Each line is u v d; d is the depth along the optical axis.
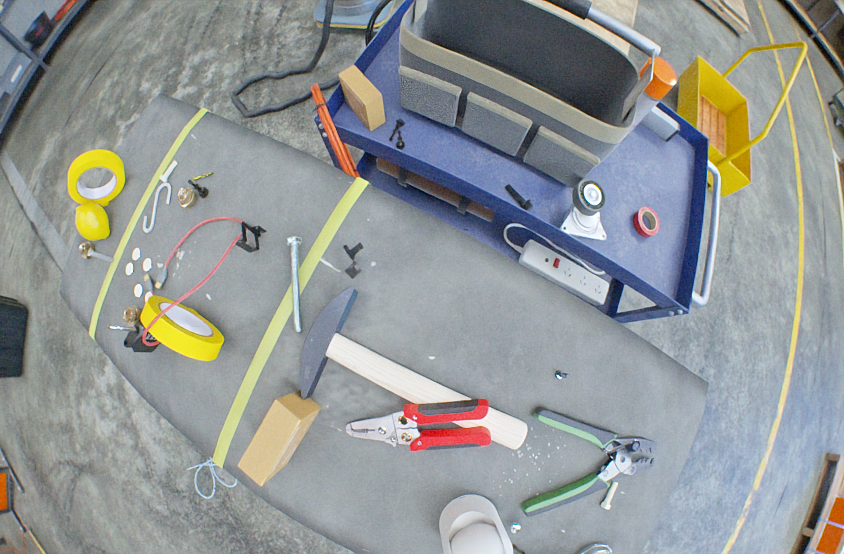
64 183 1.264
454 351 0.417
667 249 0.589
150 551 0.992
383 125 0.613
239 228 0.439
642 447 0.388
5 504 0.821
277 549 1.040
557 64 0.562
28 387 1.070
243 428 0.399
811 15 1.760
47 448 1.024
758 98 1.462
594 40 0.463
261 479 0.311
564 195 0.599
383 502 0.389
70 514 0.971
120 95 1.351
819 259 1.285
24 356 1.096
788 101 1.506
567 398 0.413
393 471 0.395
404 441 0.390
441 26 0.581
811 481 1.048
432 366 0.415
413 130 0.613
